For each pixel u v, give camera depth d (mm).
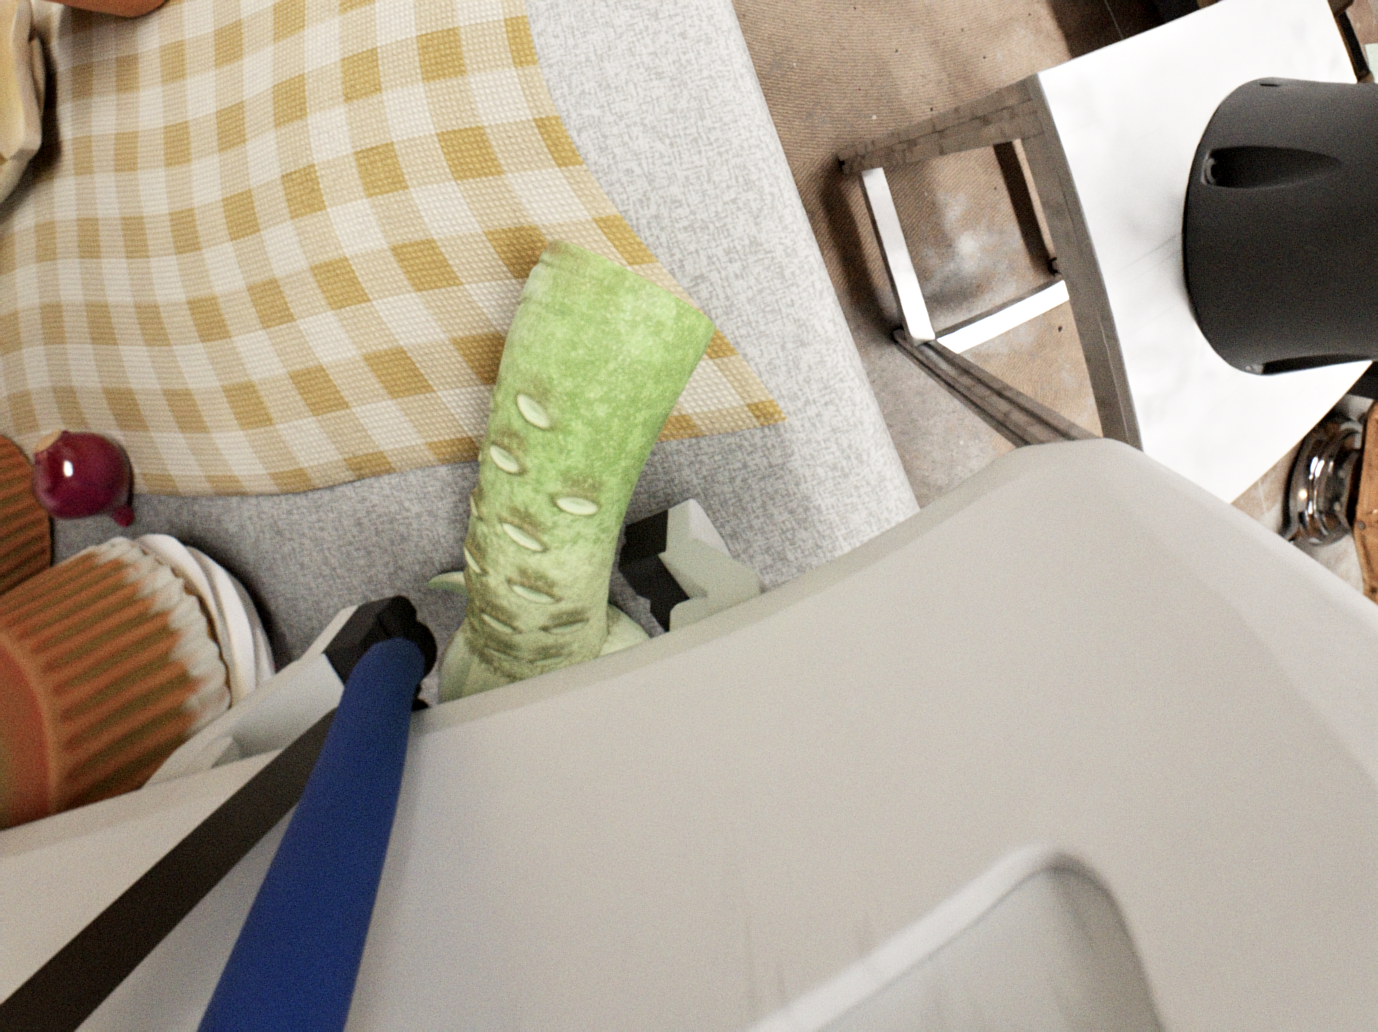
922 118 1026
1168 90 345
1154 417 269
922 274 931
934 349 739
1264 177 283
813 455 97
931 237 955
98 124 88
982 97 415
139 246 82
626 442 67
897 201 970
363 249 96
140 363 73
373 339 90
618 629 65
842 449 98
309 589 65
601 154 112
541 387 66
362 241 97
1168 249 308
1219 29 369
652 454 93
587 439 64
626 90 118
